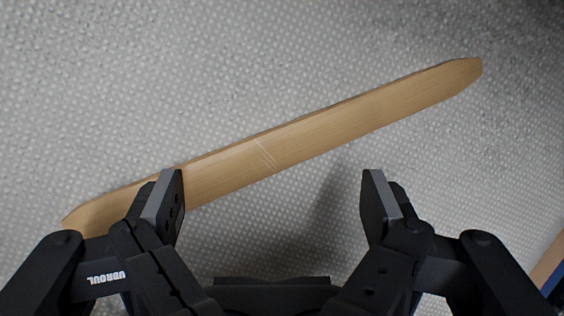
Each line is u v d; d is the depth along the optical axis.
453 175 0.254
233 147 0.206
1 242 0.205
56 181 0.201
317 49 0.207
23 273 0.121
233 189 0.215
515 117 0.249
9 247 0.207
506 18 0.224
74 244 0.132
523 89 0.243
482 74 0.233
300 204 0.238
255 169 0.212
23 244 0.208
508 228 0.280
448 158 0.249
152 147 0.206
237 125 0.212
